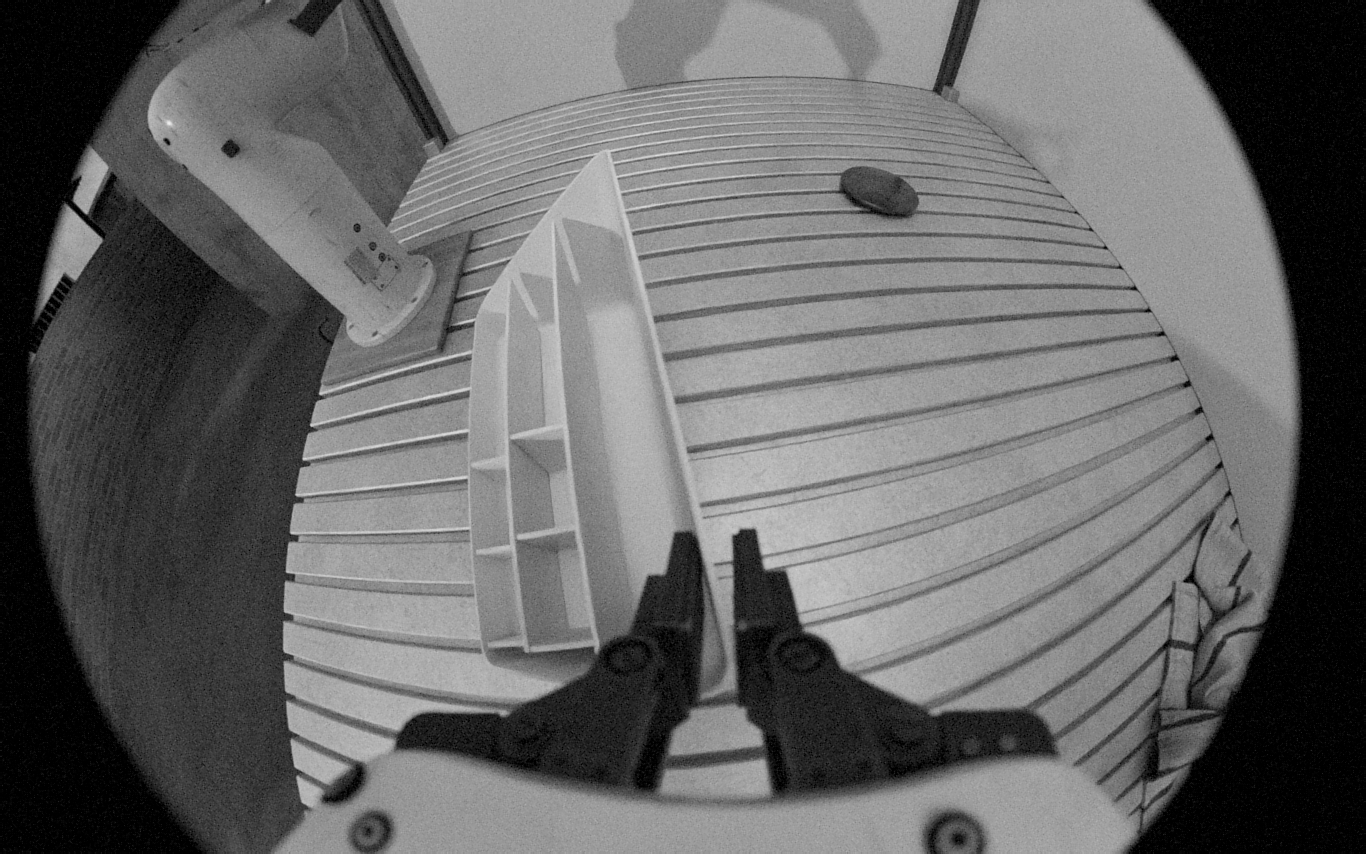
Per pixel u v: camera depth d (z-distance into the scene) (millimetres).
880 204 320
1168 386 203
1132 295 258
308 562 236
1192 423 179
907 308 276
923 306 276
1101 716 113
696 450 254
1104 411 217
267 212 167
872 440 234
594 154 431
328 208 206
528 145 474
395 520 246
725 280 305
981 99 421
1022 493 211
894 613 187
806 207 340
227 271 1245
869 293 293
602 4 388
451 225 402
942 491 213
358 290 269
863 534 211
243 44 78
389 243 282
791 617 70
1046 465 205
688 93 505
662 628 63
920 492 215
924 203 335
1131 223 240
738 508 239
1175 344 214
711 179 376
